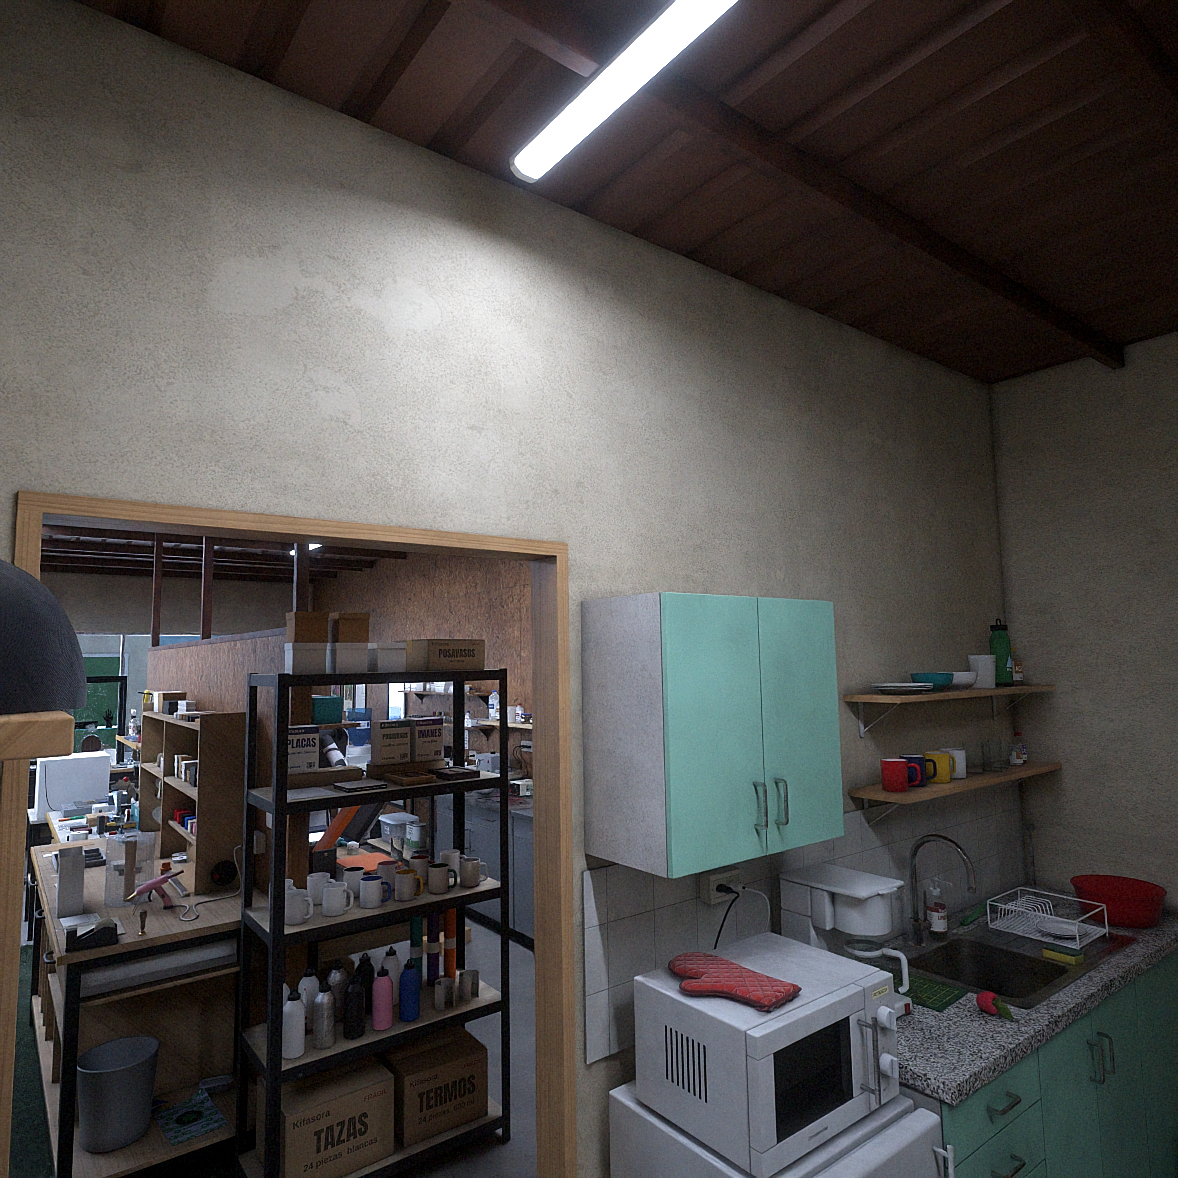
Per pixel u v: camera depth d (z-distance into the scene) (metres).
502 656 6.435
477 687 6.740
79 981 2.566
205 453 1.415
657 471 2.104
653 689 1.681
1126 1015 2.291
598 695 1.831
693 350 2.233
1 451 1.232
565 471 1.913
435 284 1.738
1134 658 2.884
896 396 2.884
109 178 1.360
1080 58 1.522
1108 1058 2.191
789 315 2.527
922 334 2.819
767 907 2.201
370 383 1.622
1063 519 3.097
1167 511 2.823
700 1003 1.595
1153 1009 2.417
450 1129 2.888
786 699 1.880
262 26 1.449
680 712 1.663
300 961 2.972
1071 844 3.021
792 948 1.888
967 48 1.492
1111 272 2.382
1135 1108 2.271
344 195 1.624
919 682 2.640
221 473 1.429
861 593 2.635
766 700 1.835
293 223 1.553
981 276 2.280
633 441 2.060
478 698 6.717
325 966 3.634
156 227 1.399
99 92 1.362
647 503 2.071
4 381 1.243
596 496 1.966
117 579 8.950
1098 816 2.953
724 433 2.283
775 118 1.677
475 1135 2.899
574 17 1.385
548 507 1.872
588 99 1.460
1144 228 2.138
